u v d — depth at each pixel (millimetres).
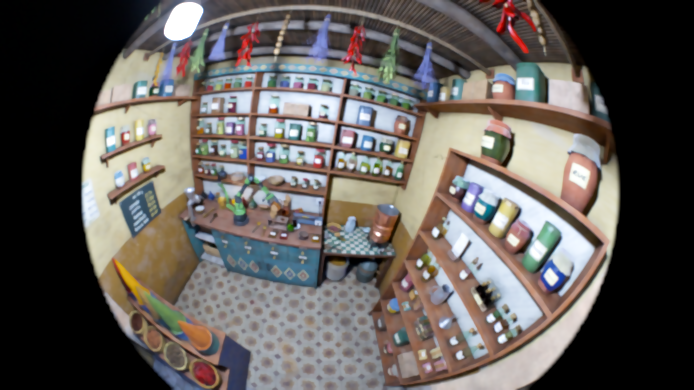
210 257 1613
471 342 462
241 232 1342
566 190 196
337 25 625
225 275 1548
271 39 829
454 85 798
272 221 1627
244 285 1539
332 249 1639
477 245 716
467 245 792
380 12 480
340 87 1414
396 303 1225
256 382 534
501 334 296
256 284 1620
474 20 260
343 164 1636
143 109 450
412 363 697
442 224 1060
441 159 1186
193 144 1314
